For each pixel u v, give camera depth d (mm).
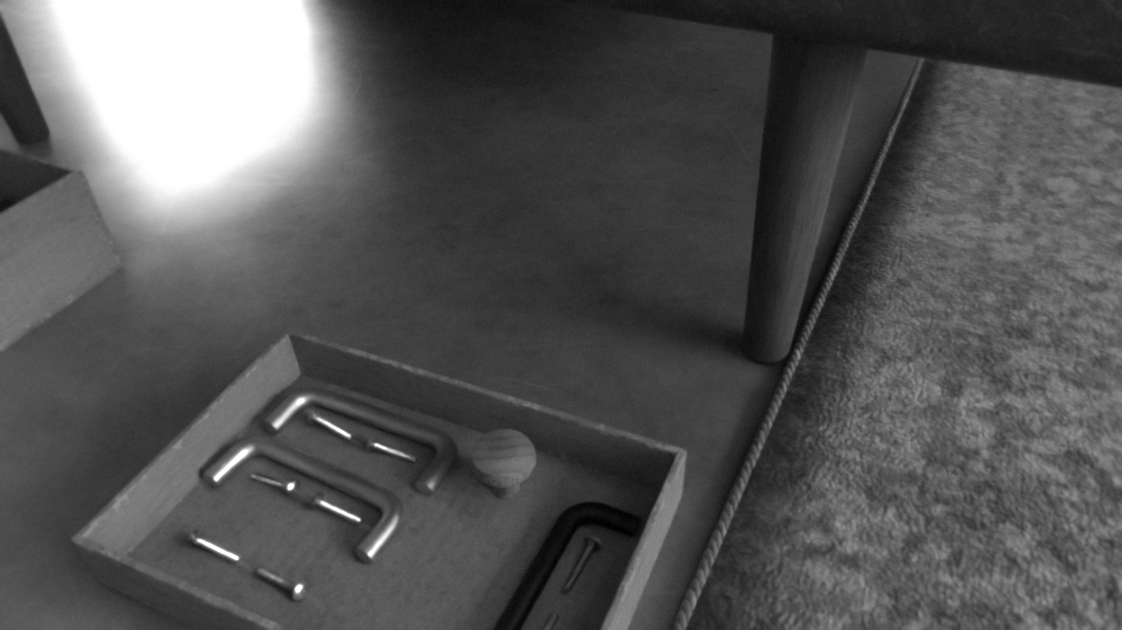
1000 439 428
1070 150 642
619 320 518
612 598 370
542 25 877
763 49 815
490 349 501
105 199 642
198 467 424
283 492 420
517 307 530
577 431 413
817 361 476
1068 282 522
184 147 700
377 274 560
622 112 725
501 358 495
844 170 643
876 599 363
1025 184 608
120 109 757
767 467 420
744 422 451
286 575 384
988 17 284
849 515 396
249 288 553
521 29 870
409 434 437
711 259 562
